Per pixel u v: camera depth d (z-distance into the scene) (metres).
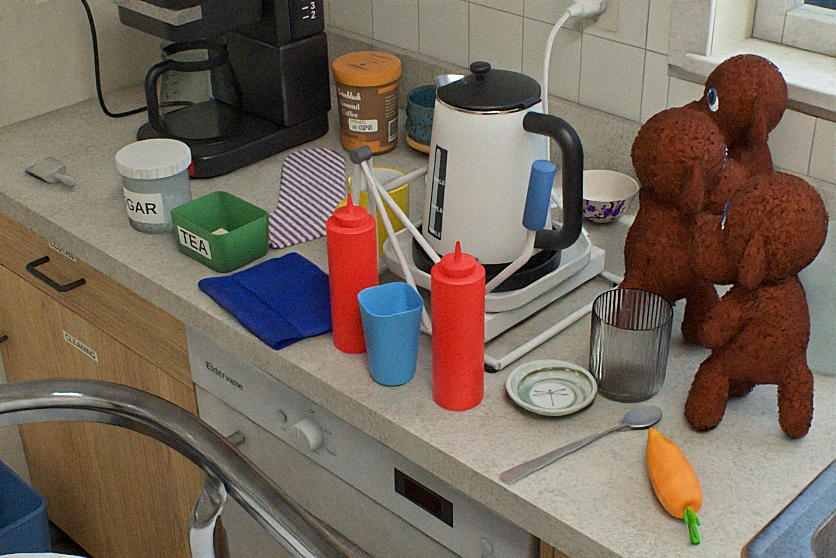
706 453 1.207
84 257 1.643
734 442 1.221
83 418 0.772
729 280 1.173
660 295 1.331
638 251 1.315
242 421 1.565
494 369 1.333
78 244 1.641
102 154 1.868
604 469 1.188
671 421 1.253
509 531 1.235
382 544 1.432
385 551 1.433
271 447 1.536
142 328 1.679
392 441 1.276
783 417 1.207
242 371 1.506
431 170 1.380
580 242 1.474
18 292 1.952
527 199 1.205
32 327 1.966
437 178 1.367
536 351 1.371
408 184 1.546
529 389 1.292
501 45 1.813
